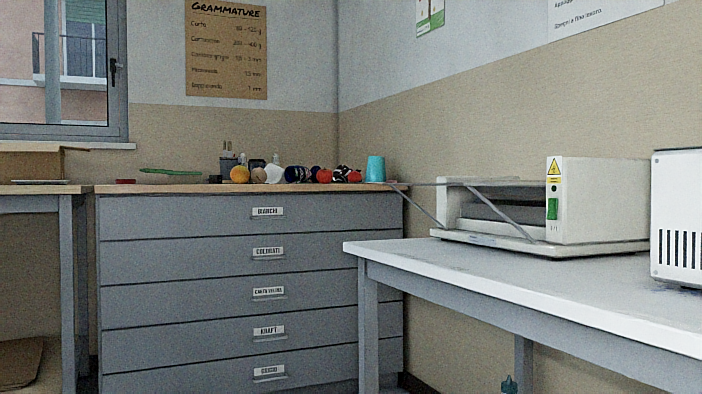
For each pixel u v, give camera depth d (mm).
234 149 2842
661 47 1226
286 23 2938
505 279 846
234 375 2039
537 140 1596
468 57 1908
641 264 992
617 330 622
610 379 1368
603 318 640
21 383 1864
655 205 773
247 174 2067
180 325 1958
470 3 1892
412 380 2291
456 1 1971
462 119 1945
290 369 2125
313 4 2995
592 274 888
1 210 1740
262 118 2897
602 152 1381
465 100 1926
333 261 2186
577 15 1446
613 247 1078
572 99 1470
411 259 1071
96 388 2384
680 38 1184
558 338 758
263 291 2075
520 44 1659
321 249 2165
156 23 2678
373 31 2620
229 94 2823
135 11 2640
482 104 1836
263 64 2890
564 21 1489
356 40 2810
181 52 2728
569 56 1477
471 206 1358
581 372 1455
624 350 658
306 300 2145
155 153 2690
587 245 1053
